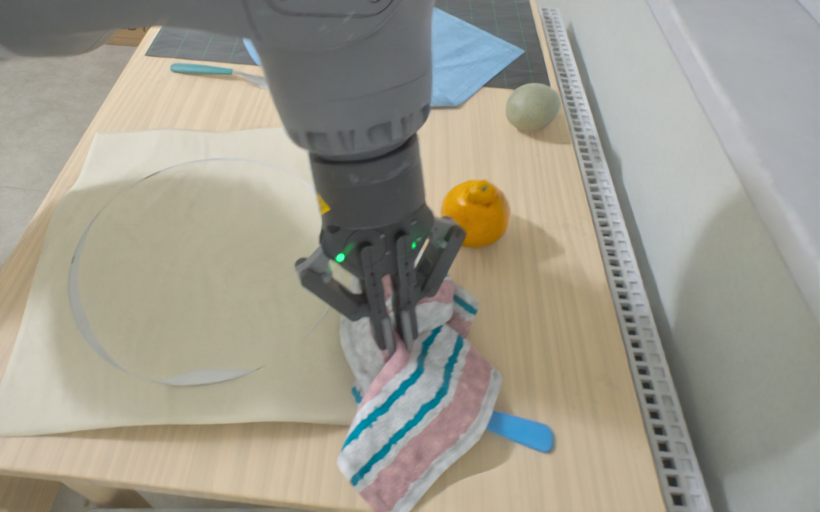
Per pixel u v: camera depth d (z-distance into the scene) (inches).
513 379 18.68
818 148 17.53
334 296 15.12
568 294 21.04
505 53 31.47
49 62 76.00
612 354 19.46
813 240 14.98
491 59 31.00
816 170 16.84
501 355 19.25
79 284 19.44
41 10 10.62
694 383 21.01
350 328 18.77
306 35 9.71
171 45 30.59
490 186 20.38
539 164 25.69
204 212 21.93
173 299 19.33
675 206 23.49
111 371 17.41
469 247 21.76
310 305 19.26
